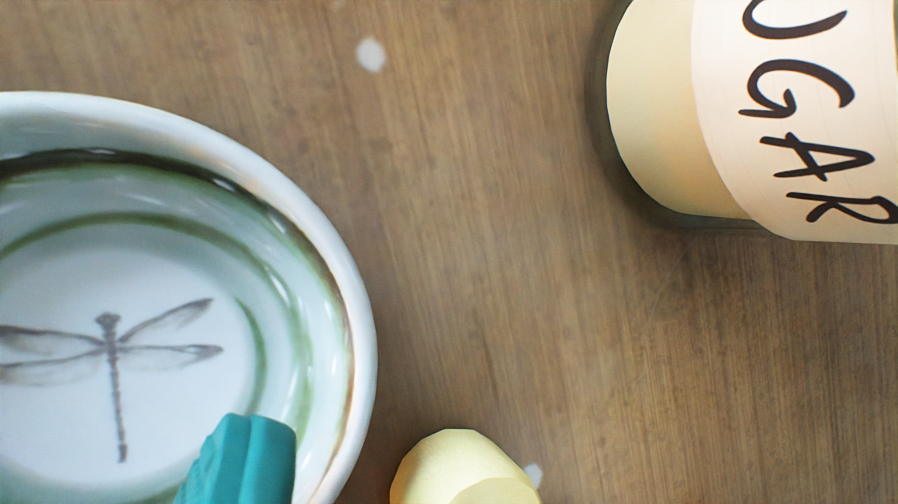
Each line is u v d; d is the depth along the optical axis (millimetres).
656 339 147
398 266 112
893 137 70
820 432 185
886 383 201
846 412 191
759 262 163
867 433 198
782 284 168
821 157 80
